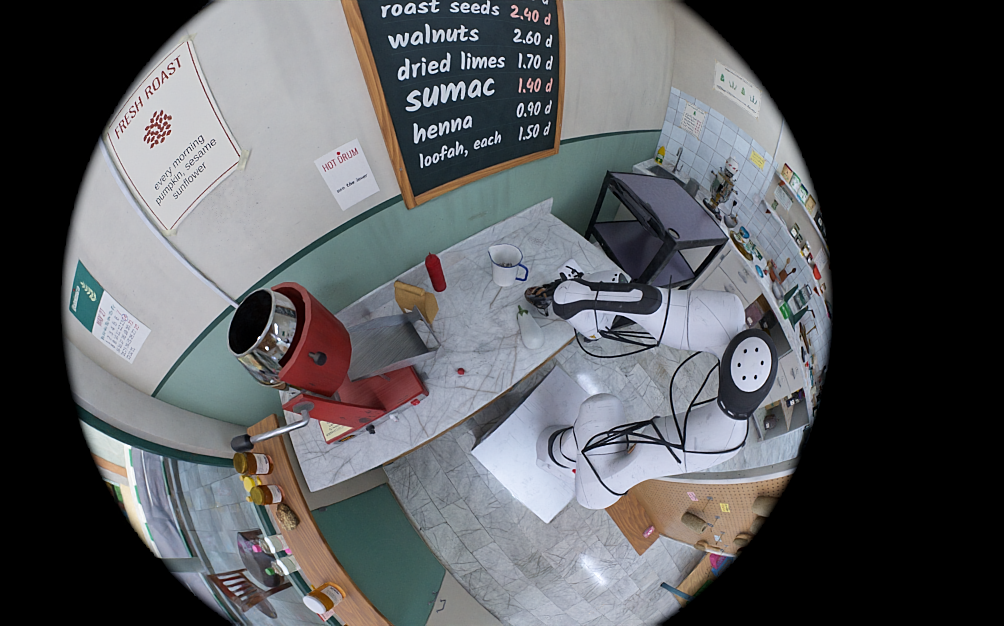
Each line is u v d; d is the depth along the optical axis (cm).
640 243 109.8
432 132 51.6
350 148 45.1
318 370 37.7
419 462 126.8
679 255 100.5
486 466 62.9
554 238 100.0
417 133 49.9
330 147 42.4
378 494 98.3
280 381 33.8
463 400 69.8
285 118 30.9
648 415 112.3
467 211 82.7
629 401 121.8
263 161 34.8
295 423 32.3
